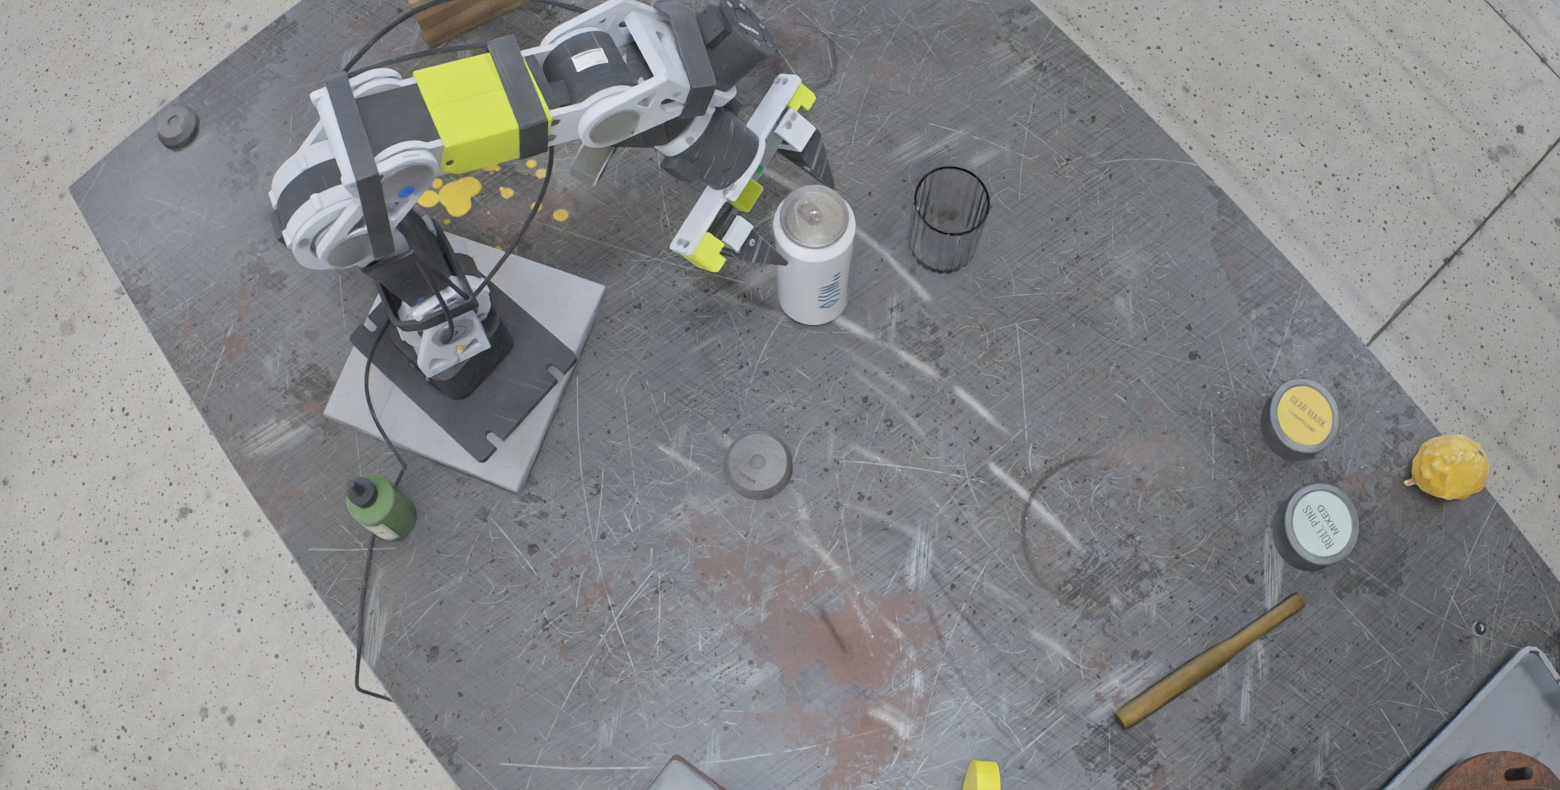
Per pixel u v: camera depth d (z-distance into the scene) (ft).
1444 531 3.795
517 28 4.322
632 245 4.092
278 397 3.983
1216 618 3.745
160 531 6.767
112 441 6.913
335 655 6.575
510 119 2.827
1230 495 3.843
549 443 3.926
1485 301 6.991
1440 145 7.269
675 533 3.847
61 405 6.979
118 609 6.650
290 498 3.894
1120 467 3.874
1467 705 3.525
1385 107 7.339
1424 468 3.711
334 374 3.999
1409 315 6.973
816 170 3.510
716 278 4.057
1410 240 7.099
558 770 3.666
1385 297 7.005
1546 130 7.303
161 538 6.756
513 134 2.843
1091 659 3.723
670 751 3.677
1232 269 4.039
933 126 4.187
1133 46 7.453
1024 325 3.999
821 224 3.523
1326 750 3.627
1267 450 3.878
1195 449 3.884
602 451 3.917
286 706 6.504
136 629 6.620
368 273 3.062
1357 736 3.634
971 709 3.693
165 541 6.751
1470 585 3.746
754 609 3.783
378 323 3.959
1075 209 4.101
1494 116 7.327
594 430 3.934
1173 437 3.895
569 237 4.105
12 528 6.783
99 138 7.456
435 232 3.417
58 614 6.644
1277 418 3.790
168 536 6.759
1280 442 3.783
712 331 4.011
